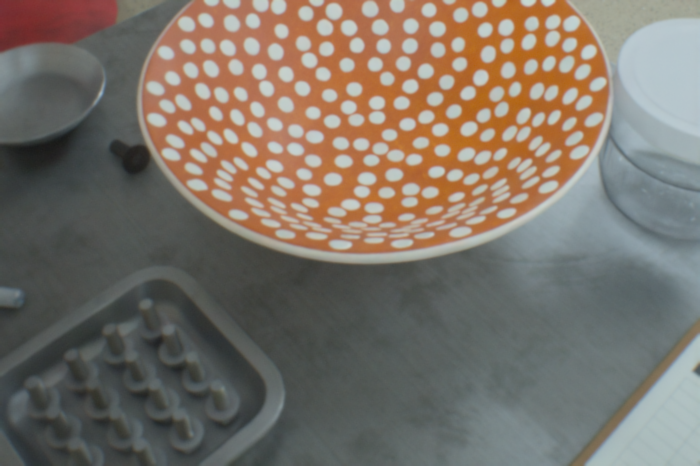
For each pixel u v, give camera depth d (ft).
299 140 1.918
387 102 2.017
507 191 1.637
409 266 1.787
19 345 1.655
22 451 1.475
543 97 1.839
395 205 1.786
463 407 1.569
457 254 1.808
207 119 1.781
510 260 1.798
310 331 1.678
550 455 1.507
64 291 1.741
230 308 1.714
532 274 1.774
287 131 1.924
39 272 1.773
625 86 1.659
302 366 1.625
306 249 1.439
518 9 1.971
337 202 1.787
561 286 1.753
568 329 1.683
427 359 1.637
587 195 1.923
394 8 2.074
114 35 2.309
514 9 1.976
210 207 1.501
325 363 1.630
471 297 1.734
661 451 1.501
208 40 1.889
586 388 1.596
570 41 1.857
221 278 1.764
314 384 1.600
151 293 1.691
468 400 1.578
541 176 1.603
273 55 1.988
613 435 1.521
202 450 1.504
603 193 1.927
